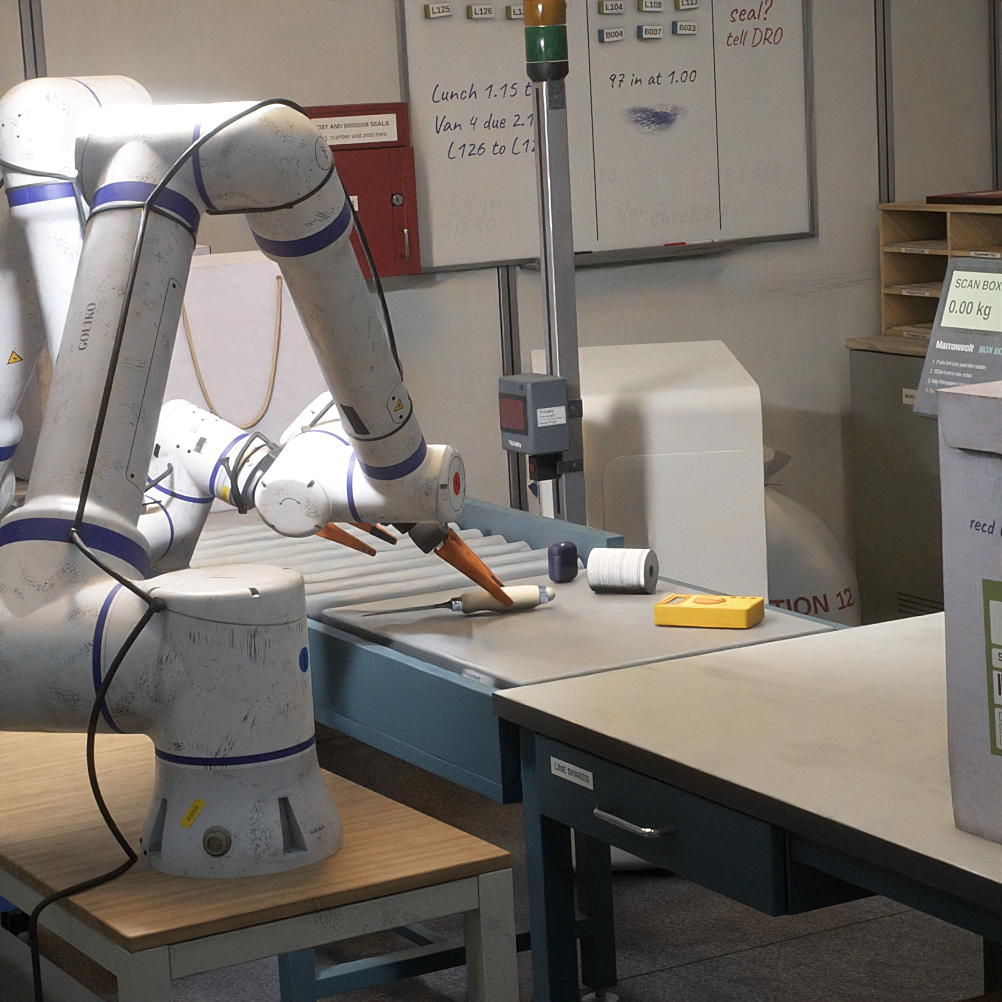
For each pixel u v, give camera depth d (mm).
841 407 6225
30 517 2664
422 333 5670
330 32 5478
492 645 3304
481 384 5755
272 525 3327
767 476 5822
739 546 4490
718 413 4454
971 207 5855
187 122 2870
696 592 3563
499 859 2587
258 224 2914
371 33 5523
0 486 3829
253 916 2459
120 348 2766
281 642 2564
